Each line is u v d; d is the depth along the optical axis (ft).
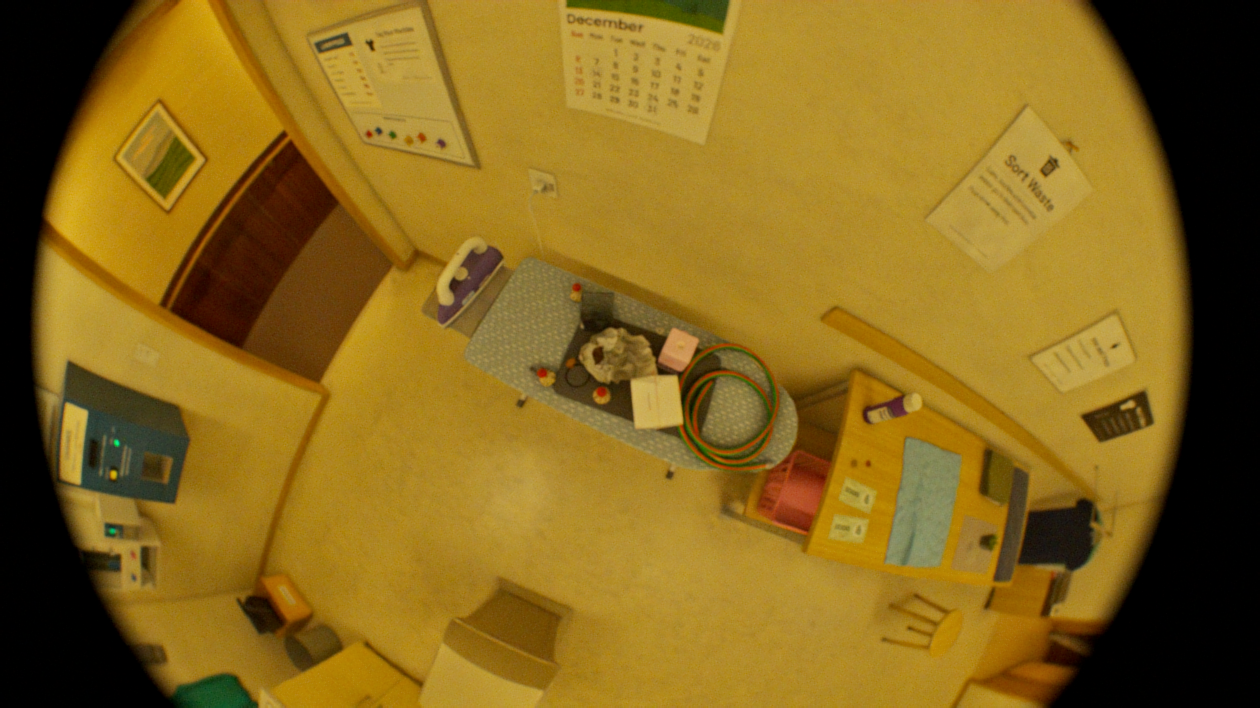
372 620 3.595
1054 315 1.014
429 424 5.170
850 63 0.982
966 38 0.505
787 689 3.219
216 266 4.197
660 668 3.624
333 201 7.068
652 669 3.618
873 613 3.696
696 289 3.309
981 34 0.435
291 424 4.352
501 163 2.835
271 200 5.152
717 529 4.624
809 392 4.075
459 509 4.647
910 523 2.268
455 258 2.653
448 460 4.954
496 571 4.277
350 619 3.509
